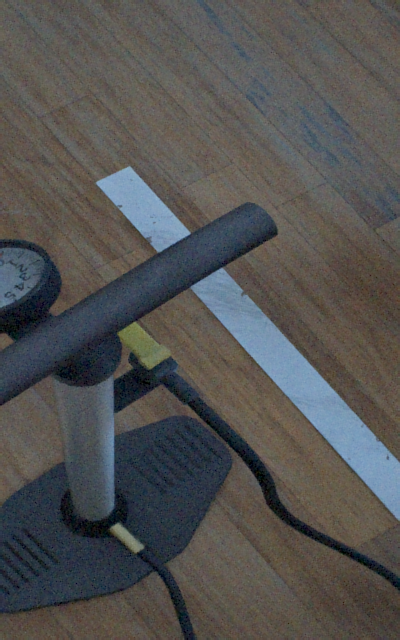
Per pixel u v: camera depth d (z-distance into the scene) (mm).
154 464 1503
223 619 1459
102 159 1640
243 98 1676
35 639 1444
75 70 1681
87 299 888
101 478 1251
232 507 1502
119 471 1499
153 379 1063
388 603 1472
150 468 1501
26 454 1513
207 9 1718
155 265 894
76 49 1691
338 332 1576
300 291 1592
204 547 1485
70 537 1472
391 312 1587
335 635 1458
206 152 1649
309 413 1541
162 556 1468
